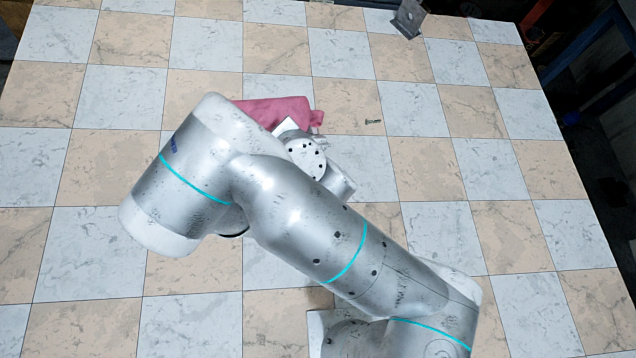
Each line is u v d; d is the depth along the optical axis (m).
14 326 0.748
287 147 0.676
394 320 0.516
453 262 0.991
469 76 1.315
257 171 0.389
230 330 0.819
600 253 1.093
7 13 1.544
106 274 0.821
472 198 1.092
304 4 1.317
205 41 1.160
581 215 1.141
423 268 0.487
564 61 1.747
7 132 0.918
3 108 0.942
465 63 1.341
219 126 0.369
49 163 0.904
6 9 1.526
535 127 1.267
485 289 0.975
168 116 1.021
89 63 1.047
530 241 1.065
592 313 1.003
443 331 0.474
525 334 0.942
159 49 1.114
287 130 0.807
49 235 0.834
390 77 1.241
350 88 1.188
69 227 0.849
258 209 0.400
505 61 1.388
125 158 0.946
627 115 2.079
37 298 0.777
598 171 1.993
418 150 1.131
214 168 0.374
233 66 1.138
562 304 0.998
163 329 0.796
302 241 0.398
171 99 1.046
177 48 1.128
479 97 1.279
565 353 0.940
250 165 0.386
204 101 0.383
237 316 0.834
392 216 1.017
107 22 1.121
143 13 1.162
